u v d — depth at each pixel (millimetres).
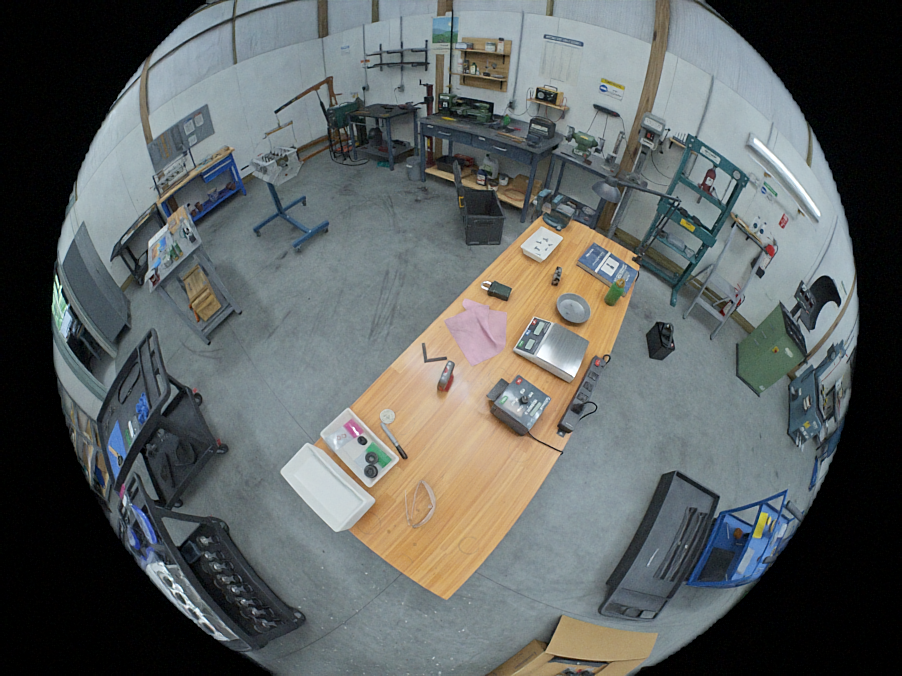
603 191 1026
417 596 1062
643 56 1330
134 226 1970
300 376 1880
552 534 1315
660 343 1913
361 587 1063
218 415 1606
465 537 633
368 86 3440
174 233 1600
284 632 501
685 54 1024
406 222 2938
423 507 683
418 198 3234
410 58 2733
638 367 2006
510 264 1248
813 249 947
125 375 900
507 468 759
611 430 1712
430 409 864
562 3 1346
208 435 1314
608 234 2763
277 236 2827
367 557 1200
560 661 608
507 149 2456
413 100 3286
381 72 3124
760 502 659
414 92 3168
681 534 1068
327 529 1278
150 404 823
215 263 2586
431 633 880
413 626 910
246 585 751
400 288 2392
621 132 1973
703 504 1175
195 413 1418
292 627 597
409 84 3096
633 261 1324
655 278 2639
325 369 1928
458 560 588
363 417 835
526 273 1220
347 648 697
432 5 1977
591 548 1225
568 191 3024
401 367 944
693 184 1699
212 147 2818
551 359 916
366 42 2747
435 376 930
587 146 2245
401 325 2177
